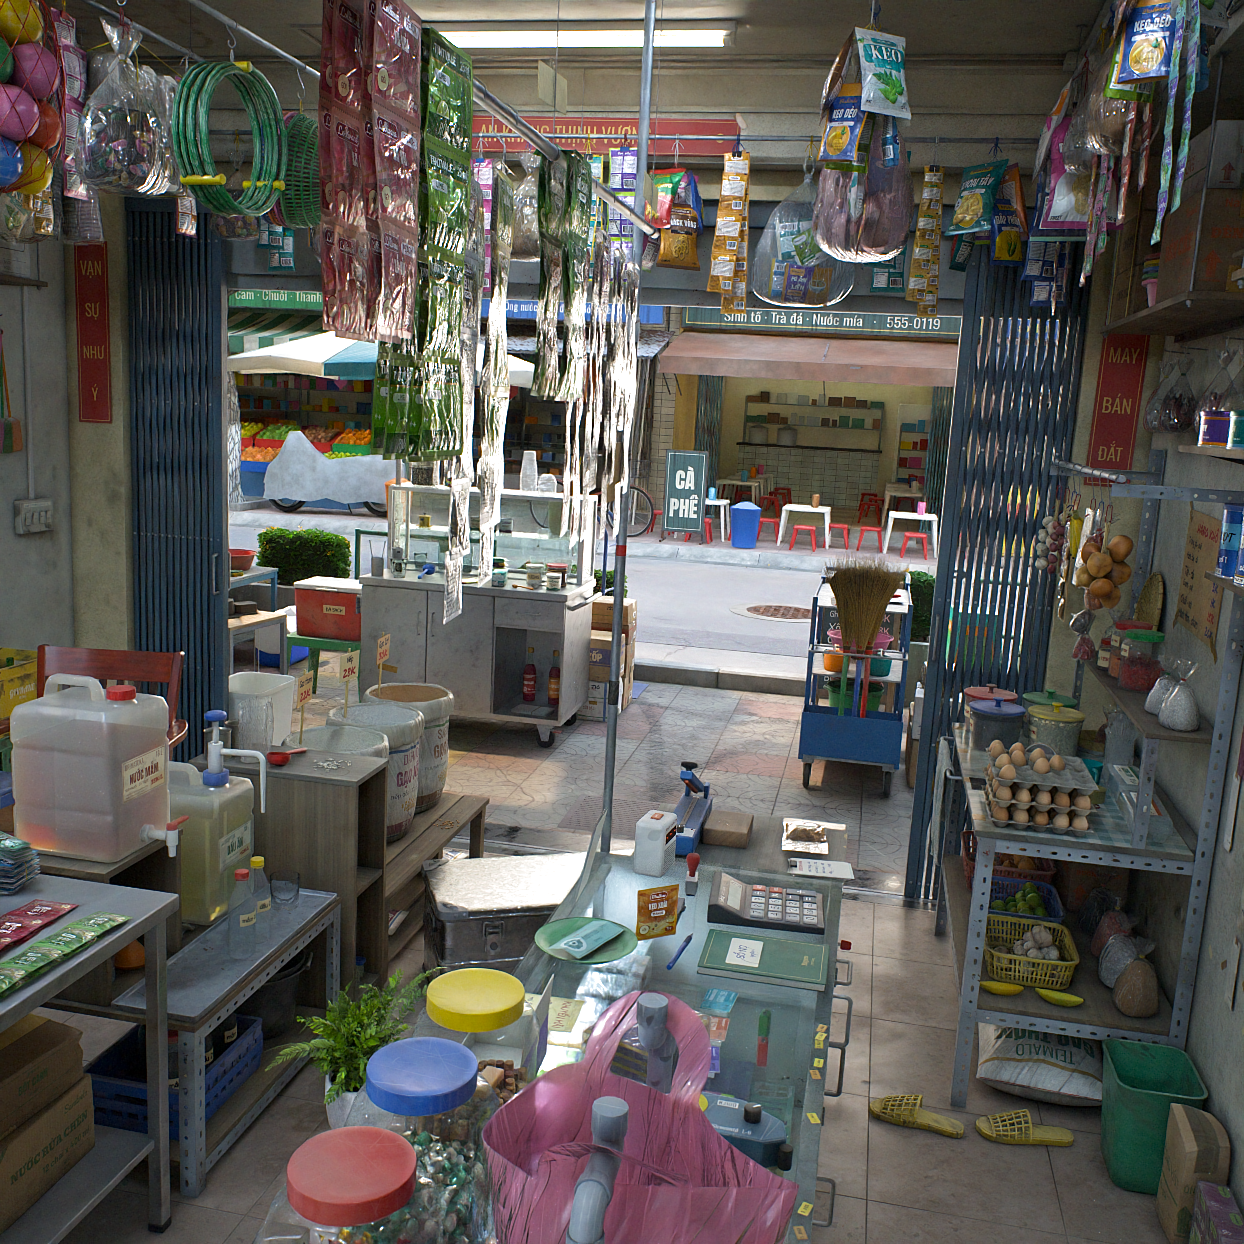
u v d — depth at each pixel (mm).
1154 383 4147
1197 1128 2747
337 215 995
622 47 3946
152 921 2443
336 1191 1036
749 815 3090
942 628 4507
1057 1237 2769
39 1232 2290
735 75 4057
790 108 4116
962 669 4509
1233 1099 2732
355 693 7371
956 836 4595
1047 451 4299
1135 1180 2941
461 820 4399
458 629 6369
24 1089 2330
